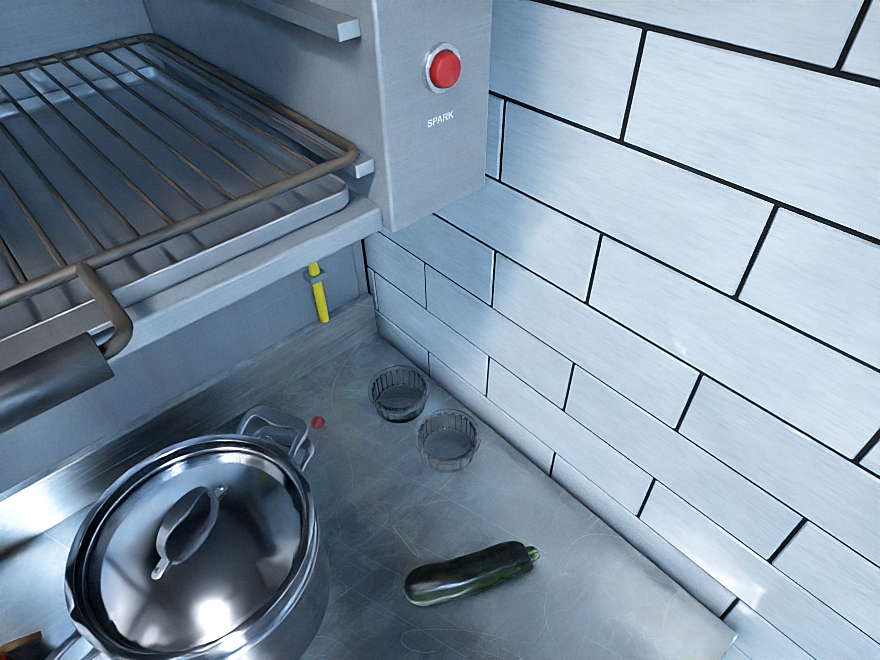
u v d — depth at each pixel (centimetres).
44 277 30.1
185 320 36.2
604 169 57.8
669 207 54.3
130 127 53.0
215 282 36.6
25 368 24.2
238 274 37.2
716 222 51.4
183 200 43.4
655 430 70.5
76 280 36.6
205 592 61.8
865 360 47.3
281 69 44.3
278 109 45.7
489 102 65.3
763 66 42.7
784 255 48.2
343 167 39.4
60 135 52.1
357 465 95.2
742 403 58.7
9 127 53.6
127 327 27.2
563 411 83.8
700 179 50.6
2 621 78.4
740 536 68.1
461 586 76.4
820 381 51.2
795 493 59.1
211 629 60.4
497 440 98.2
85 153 49.4
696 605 78.0
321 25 34.7
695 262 55.0
